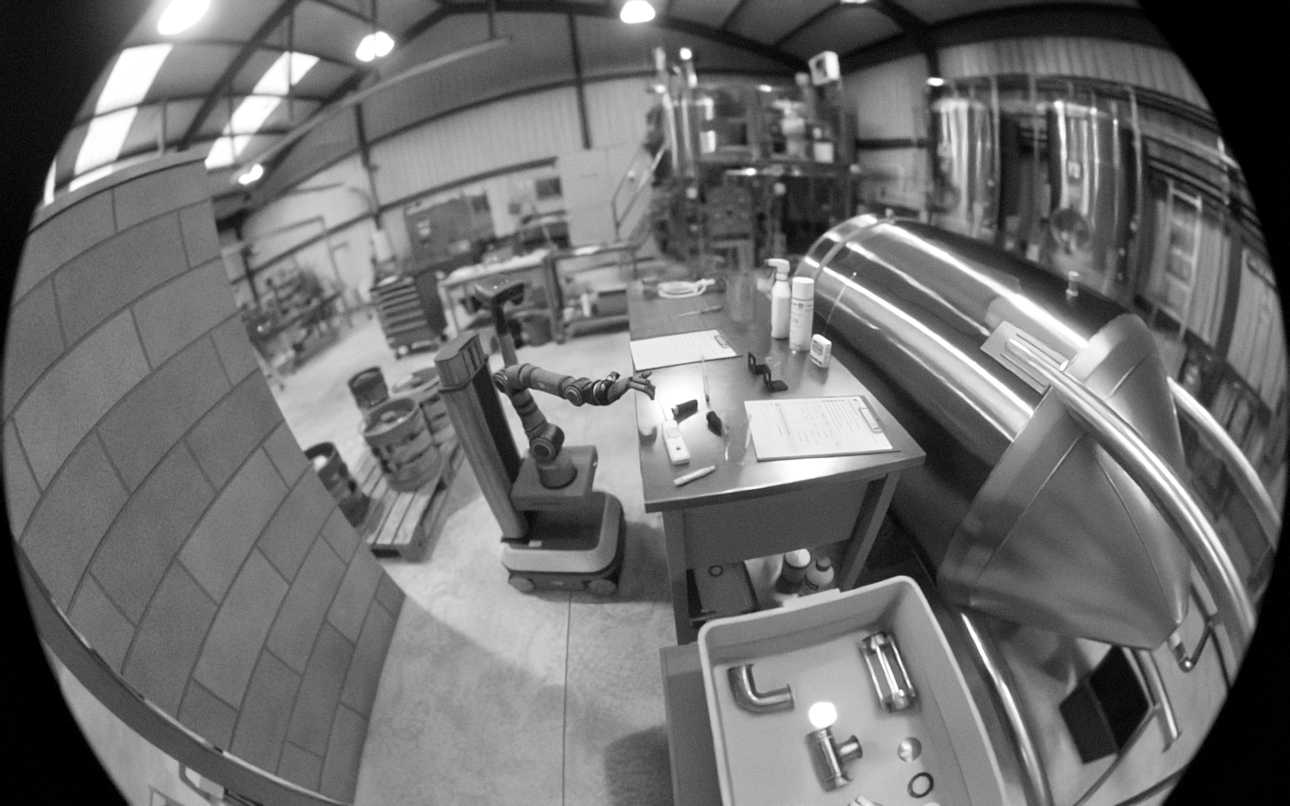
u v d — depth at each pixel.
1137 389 0.381
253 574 0.729
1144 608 0.284
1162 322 1.229
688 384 1.046
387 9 3.638
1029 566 0.572
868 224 1.398
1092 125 0.905
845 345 1.265
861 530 0.898
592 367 3.295
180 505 0.508
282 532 0.900
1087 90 0.997
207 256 0.597
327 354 5.217
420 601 1.511
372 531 1.702
